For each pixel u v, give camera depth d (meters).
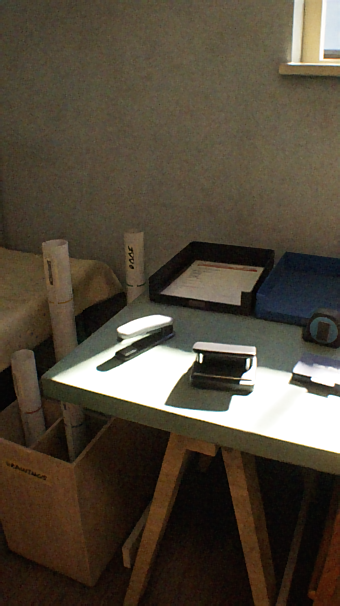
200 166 1.404
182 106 1.357
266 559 0.926
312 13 1.270
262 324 1.028
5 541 1.346
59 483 1.077
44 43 1.450
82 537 1.130
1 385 1.909
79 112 1.495
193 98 1.335
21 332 1.215
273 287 1.208
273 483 1.578
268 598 0.931
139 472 1.413
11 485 1.169
